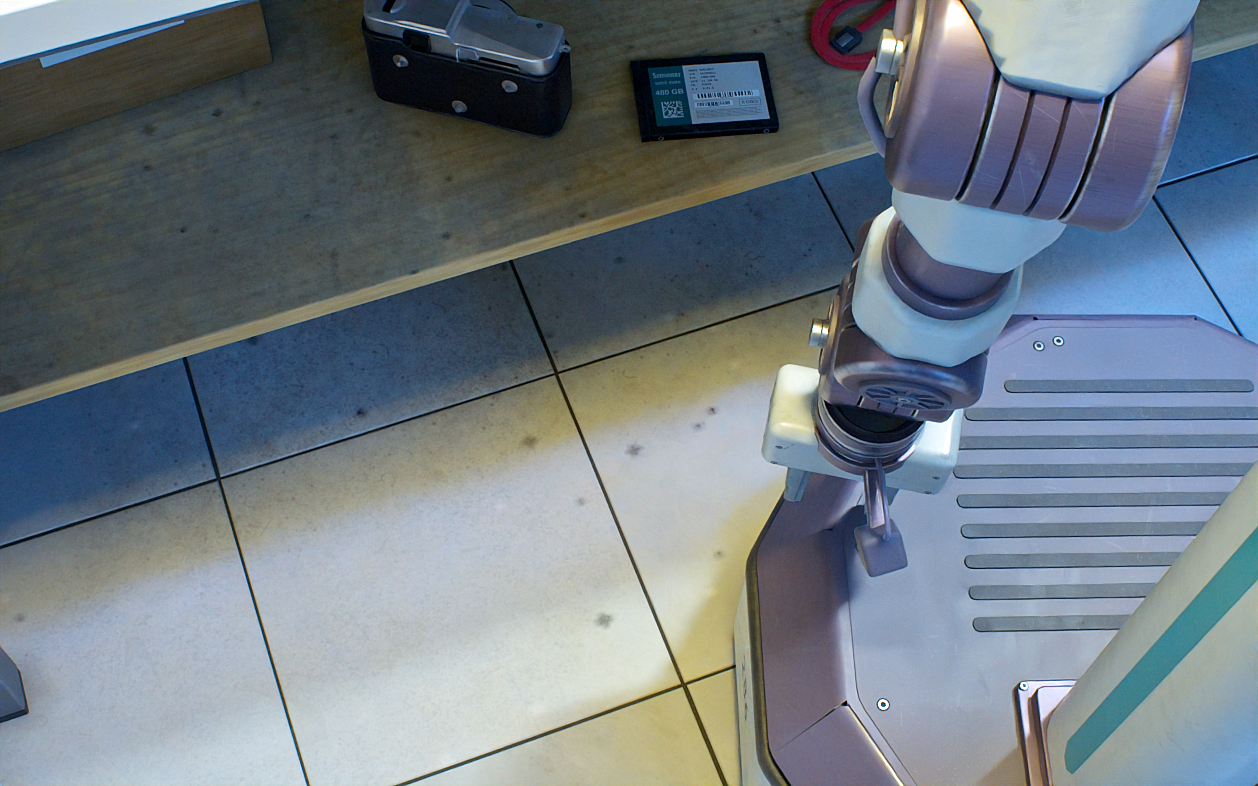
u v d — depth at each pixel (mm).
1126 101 541
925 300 715
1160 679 811
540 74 1109
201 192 1136
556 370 1431
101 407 1391
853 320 784
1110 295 1492
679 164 1165
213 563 1327
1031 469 1115
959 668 1044
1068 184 561
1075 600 1071
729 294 1474
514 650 1303
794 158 1172
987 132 552
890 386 775
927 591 1069
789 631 1094
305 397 1405
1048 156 553
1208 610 750
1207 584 752
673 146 1172
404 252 1119
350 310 1449
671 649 1311
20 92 1106
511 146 1166
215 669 1284
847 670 1042
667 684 1295
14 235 1112
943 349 740
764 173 1167
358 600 1317
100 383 1402
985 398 1142
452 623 1312
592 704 1284
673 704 1287
